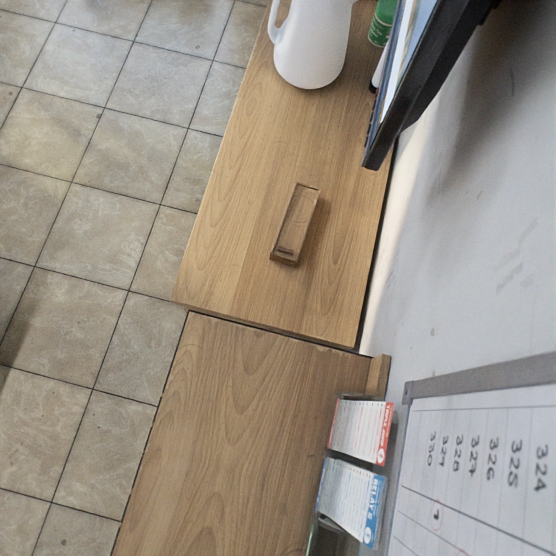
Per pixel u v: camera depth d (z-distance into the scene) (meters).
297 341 0.818
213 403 0.779
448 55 0.524
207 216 1.101
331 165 1.158
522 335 0.380
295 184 1.081
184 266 1.060
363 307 1.107
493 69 0.618
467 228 0.564
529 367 0.323
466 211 0.582
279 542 0.720
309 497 0.741
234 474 0.747
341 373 0.804
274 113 1.198
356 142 1.182
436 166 0.778
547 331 0.347
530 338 0.367
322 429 0.774
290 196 1.071
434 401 0.486
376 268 1.071
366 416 0.676
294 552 0.717
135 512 0.724
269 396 0.787
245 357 0.805
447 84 0.848
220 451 0.756
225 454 0.755
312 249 1.087
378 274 1.030
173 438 0.759
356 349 1.061
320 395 0.791
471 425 0.393
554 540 0.262
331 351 0.815
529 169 0.442
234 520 0.726
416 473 0.485
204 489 0.738
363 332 1.031
